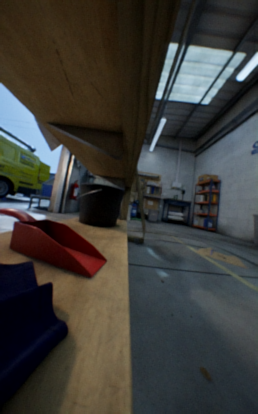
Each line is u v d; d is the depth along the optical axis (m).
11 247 0.197
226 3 1.313
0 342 0.067
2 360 0.060
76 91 0.236
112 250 0.275
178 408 0.148
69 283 0.141
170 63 1.992
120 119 0.303
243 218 2.091
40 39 0.157
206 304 0.358
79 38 0.152
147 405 0.147
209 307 0.346
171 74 0.312
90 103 0.263
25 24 0.143
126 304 0.123
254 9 1.334
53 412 0.050
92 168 0.794
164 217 3.956
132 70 0.140
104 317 0.104
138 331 0.249
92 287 0.141
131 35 0.108
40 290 0.099
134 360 0.196
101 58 0.173
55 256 0.175
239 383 0.179
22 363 0.054
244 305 0.371
